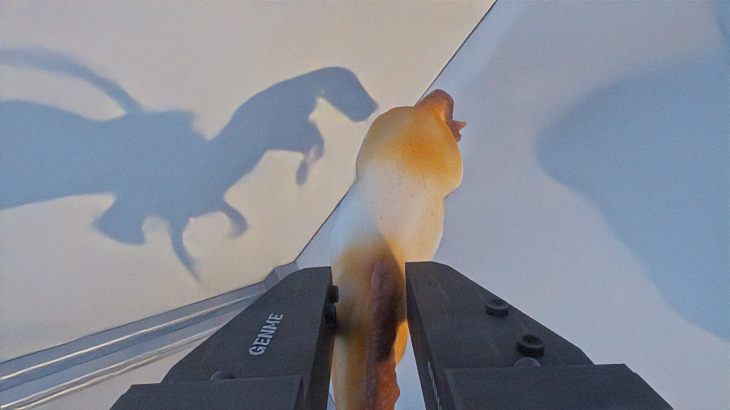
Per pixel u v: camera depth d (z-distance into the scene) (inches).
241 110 10.34
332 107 12.36
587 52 10.89
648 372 10.84
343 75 11.41
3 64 6.48
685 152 9.70
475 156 13.61
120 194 10.42
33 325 13.13
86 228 10.76
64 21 6.47
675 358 10.37
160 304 17.10
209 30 8.02
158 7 7.11
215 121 10.16
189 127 9.84
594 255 11.43
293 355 3.71
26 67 6.71
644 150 10.28
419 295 4.71
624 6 10.17
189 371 3.59
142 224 11.95
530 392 2.67
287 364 3.58
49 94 7.30
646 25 9.90
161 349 16.97
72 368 14.86
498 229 13.37
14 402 13.42
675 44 9.56
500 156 13.00
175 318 18.01
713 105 9.23
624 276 10.97
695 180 9.64
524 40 12.00
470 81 13.38
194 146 10.48
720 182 9.32
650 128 10.13
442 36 12.45
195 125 9.90
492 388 2.74
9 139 7.57
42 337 14.05
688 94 9.52
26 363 14.24
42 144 8.04
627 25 10.18
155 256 13.79
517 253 13.02
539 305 12.73
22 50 6.47
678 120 9.71
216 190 12.60
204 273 16.97
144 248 13.03
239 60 9.03
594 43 10.74
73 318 14.15
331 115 12.68
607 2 10.41
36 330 13.47
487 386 2.76
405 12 10.67
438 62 13.53
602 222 11.18
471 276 14.32
